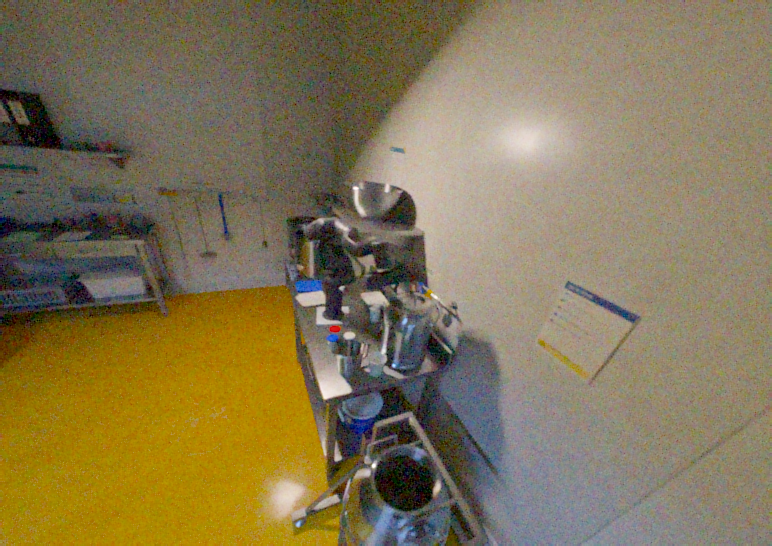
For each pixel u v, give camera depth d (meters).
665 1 0.617
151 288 2.726
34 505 1.388
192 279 3.107
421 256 1.648
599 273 0.803
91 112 2.153
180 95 2.299
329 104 2.750
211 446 1.736
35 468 1.523
